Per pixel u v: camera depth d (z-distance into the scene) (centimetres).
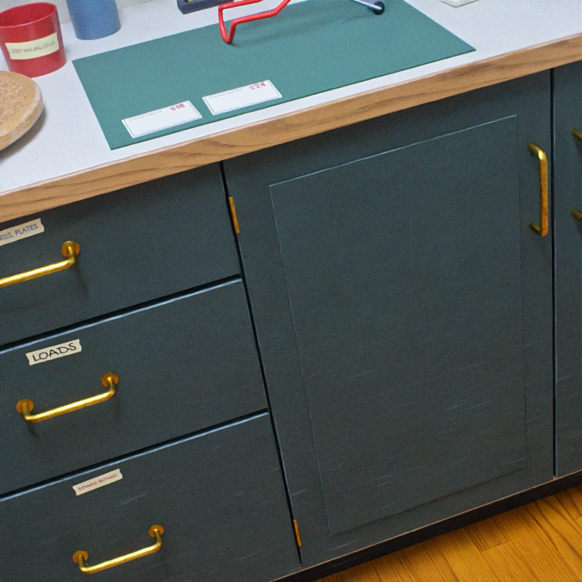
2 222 119.4
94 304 128.3
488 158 135.1
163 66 139.4
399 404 151.4
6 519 140.3
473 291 145.3
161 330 133.1
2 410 131.7
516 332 151.5
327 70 130.0
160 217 125.2
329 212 131.8
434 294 143.4
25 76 135.3
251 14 151.1
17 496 139.0
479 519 180.1
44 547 144.7
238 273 132.5
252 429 145.7
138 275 128.2
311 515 157.4
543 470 168.5
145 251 126.8
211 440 144.4
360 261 136.9
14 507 139.7
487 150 134.5
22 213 117.5
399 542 176.8
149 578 153.6
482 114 131.9
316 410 147.2
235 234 130.6
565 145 138.2
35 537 143.3
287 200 129.1
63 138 125.6
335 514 158.5
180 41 146.3
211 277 131.5
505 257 144.1
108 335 131.1
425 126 130.3
